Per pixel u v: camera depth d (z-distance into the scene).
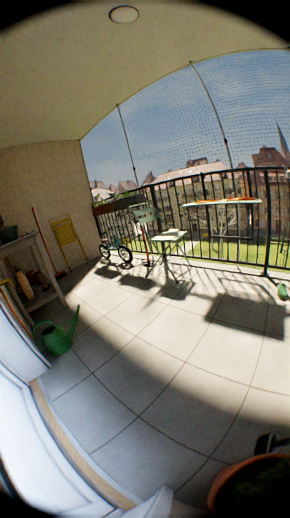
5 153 1.432
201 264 1.751
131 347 0.904
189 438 0.305
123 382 0.667
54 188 2.211
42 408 0.484
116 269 2.196
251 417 0.280
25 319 1.192
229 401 0.410
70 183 2.400
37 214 2.089
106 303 1.450
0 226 1.609
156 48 0.399
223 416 0.352
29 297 1.266
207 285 1.339
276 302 0.833
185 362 0.710
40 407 0.487
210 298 1.161
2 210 1.657
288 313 0.690
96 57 0.466
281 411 0.213
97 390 0.629
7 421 0.195
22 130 1.240
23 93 0.596
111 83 0.935
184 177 1.384
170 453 0.255
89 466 0.197
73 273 2.436
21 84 0.457
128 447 0.309
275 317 0.725
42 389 0.612
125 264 2.300
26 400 0.452
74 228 2.522
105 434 0.378
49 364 0.772
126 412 0.492
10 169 1.586
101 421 0.448
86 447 0.300
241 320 0.843
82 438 0.347
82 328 1.160
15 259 1.919
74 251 2.667
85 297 1.634
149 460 0.235
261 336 0.660
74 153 2.309
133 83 0.990
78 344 0.992
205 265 1.705
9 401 0.330
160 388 0.596
